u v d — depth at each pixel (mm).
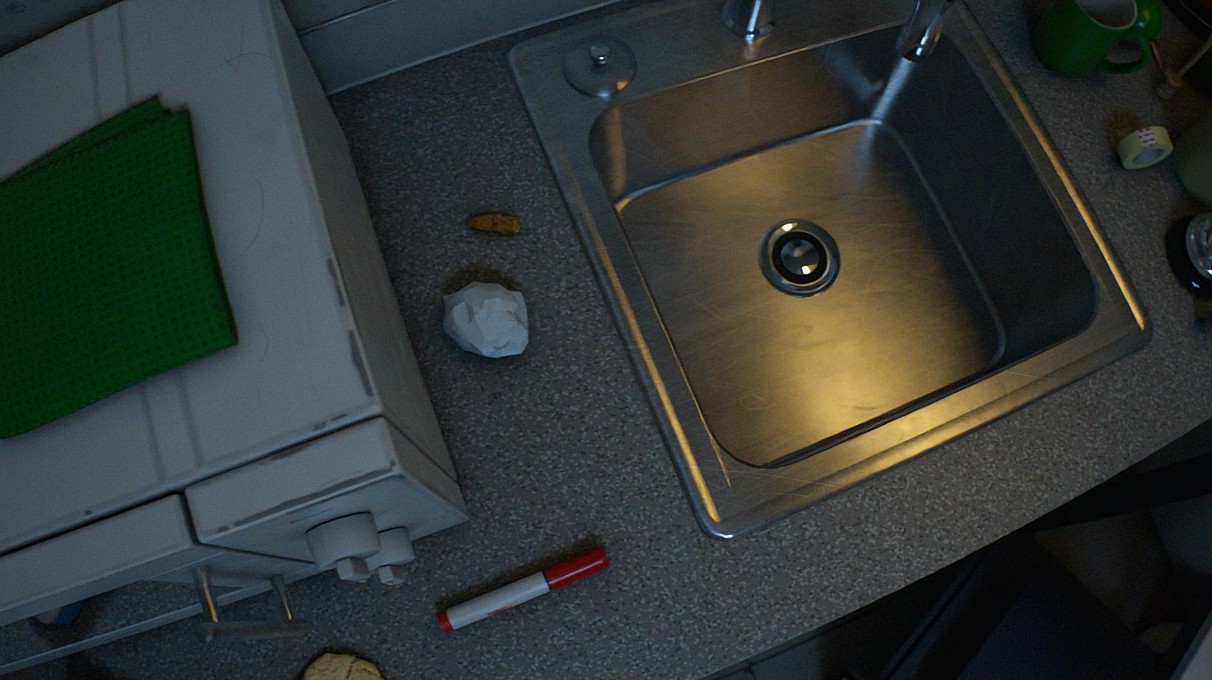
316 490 402
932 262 921
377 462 407
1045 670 1167
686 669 630
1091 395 702
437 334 707
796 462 679
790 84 851
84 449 401
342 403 413
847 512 669
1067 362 708
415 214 739
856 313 901
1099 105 796
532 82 779
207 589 440
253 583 565
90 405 409
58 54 476
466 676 625
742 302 901
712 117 856
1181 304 731
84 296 414
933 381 880
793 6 814
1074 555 1533
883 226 932
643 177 916
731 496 669
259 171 451
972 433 690
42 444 401
